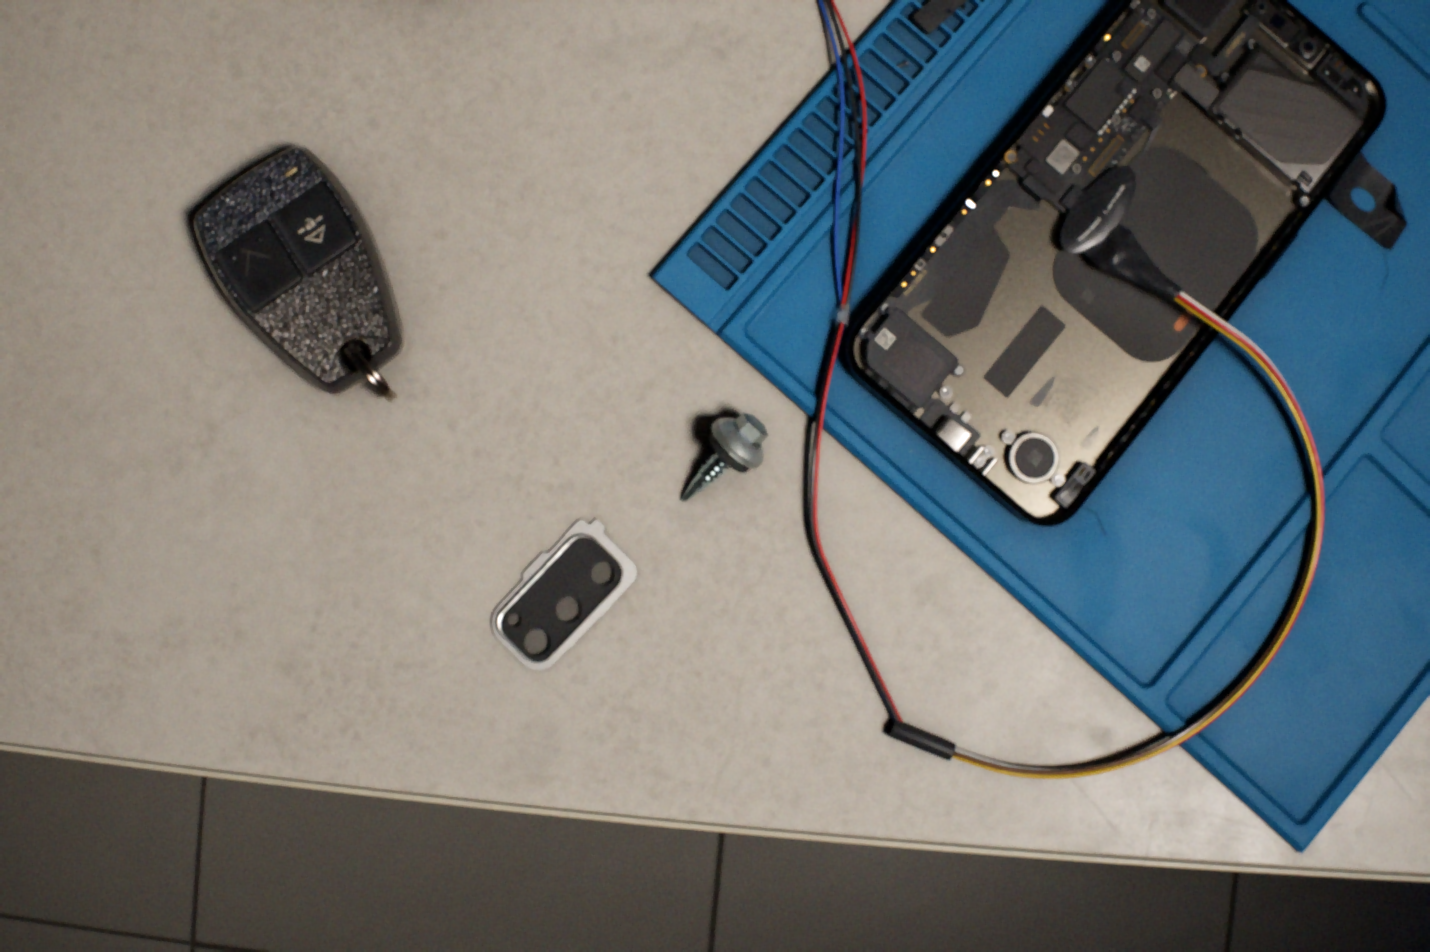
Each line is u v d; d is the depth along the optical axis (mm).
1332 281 436
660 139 439
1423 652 432
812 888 1206
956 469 434
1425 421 435
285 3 440
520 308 437
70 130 439
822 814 433
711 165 439
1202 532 433
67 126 439
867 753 433
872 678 434
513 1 440
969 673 434
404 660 434
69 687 434
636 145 439
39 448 436
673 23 440
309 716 434
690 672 434
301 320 424
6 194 439
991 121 437
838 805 433
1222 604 431
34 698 434
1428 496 432
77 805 1208
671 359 437
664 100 439
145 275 438
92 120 439
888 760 433
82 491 436
